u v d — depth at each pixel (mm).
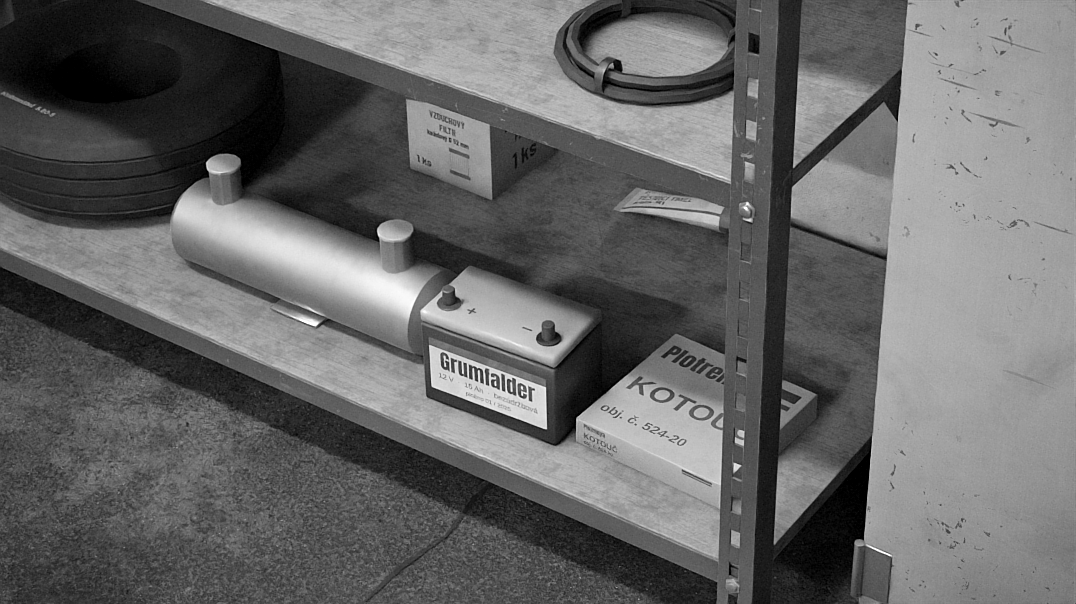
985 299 1777
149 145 2465
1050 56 1635
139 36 2657
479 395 2230
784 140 1811
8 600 2232
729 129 1906
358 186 2579
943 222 1764
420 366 2316
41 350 2549
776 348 1933
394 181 2586
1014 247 1737
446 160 2562
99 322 2588
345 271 2312
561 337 2173
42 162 2470
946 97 1704
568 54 2009
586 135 1909
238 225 2378
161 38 2649
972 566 1927
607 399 2219
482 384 2219
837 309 2377
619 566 2252
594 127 1913
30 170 2482
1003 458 1848
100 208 2492
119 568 2265
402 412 2258
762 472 1997
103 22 2663
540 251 2471
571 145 1924
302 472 2375
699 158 1872
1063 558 1864
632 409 2206
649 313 2379
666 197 2519
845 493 2331
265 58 2592
